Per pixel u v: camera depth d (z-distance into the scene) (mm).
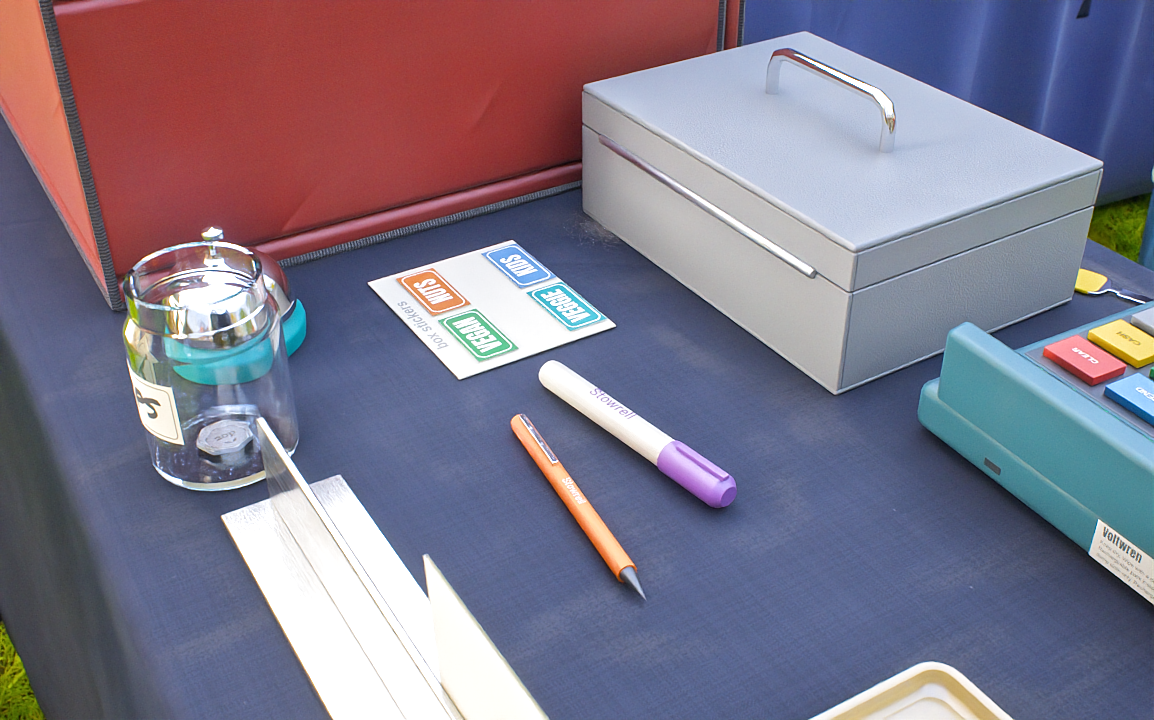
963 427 613
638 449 627
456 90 797
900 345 683
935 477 619
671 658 524
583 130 819
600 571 567
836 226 643
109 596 587
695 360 706
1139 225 2363
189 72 706
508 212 855
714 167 707
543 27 808
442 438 649
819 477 620
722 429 653
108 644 661
